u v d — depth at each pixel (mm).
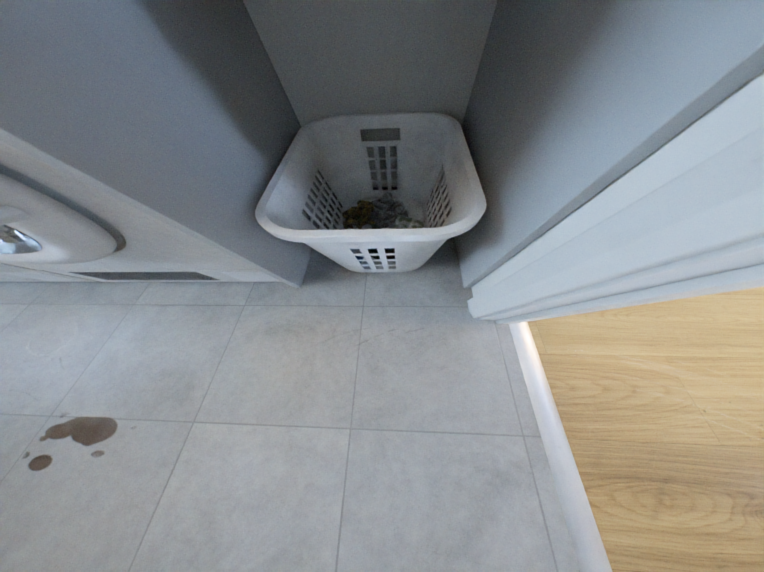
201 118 265
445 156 463
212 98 281
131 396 416
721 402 362
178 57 238
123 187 191
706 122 118
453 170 403
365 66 416
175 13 235
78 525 322
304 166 437
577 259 185
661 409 362
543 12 225
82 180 174
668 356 405
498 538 293
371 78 434
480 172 401
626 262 149
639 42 135
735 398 364
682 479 315
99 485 346
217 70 289
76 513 329
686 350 409
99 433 385
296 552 296
